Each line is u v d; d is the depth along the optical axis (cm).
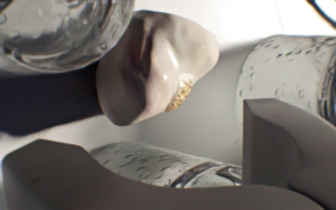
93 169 21.3
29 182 21.2
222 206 19.1
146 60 34.6
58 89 37.4
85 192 20.0
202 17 42.6
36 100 36.7
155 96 34.6
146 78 34.3
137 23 35.8
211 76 43.2
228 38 43.8
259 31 45.3
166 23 35.7
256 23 45.1
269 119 24.3
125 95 34.6
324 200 19.2
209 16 42.9
